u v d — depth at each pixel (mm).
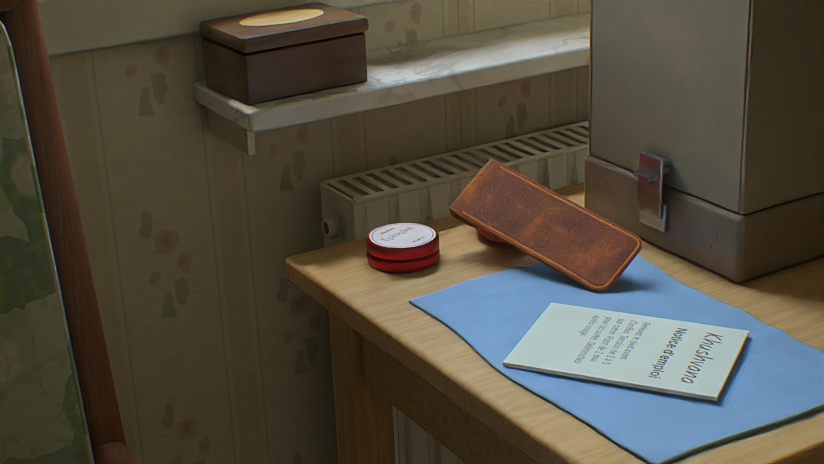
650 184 1113
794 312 1012
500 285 1075
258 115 1128
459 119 1391
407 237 1124
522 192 1123
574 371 925
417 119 1364
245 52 1120
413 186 1268
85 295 1051
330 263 1135
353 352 1152
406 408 1104
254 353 1346
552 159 1346
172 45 1203
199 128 1241
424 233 1131
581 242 1082
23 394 982
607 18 1131
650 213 1122
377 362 1133
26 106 1017
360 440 1185
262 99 1145
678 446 834
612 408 884
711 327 978
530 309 1032
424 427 1084
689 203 1088
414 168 1328
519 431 876
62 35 1137
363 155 1343
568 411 882
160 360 1293
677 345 954
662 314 1015
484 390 917
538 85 1432
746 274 1060
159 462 1326
